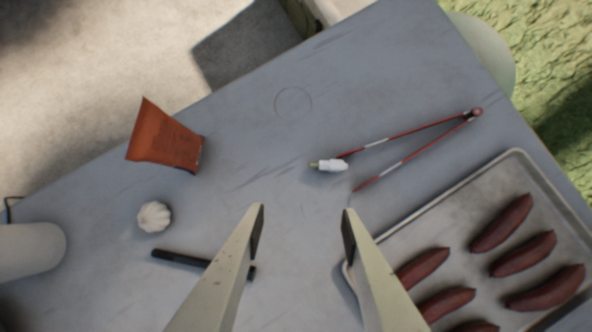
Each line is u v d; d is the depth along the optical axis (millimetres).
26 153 1287
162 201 476
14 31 1384
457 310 430
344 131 480
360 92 489
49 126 1302
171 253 449
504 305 428
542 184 443
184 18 1353
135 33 1353
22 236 407
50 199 485
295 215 463
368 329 94
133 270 461
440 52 493
